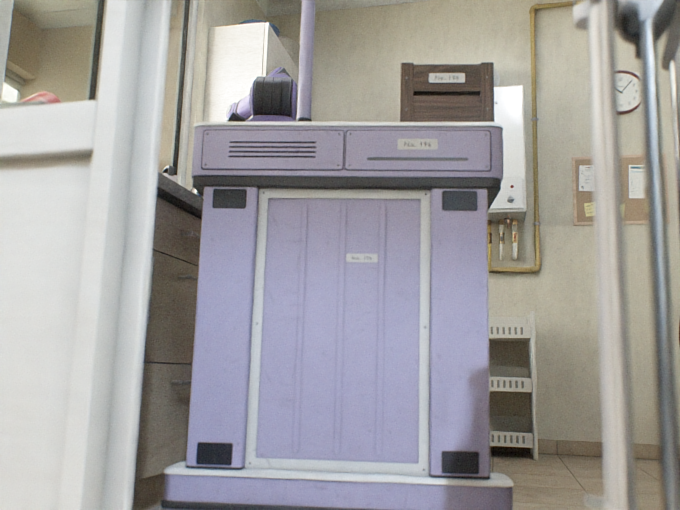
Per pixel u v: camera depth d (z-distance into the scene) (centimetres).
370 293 141.9
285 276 143.8
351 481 133.2
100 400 94.2
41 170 103.3
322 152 145.2
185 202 185.8
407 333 140.0
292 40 399.1
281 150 145.9
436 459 133.0
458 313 137.7
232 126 147.9
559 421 357.1
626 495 58.6
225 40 346.9
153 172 102.2
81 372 92.9
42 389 96.5
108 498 94.3
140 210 101.0
